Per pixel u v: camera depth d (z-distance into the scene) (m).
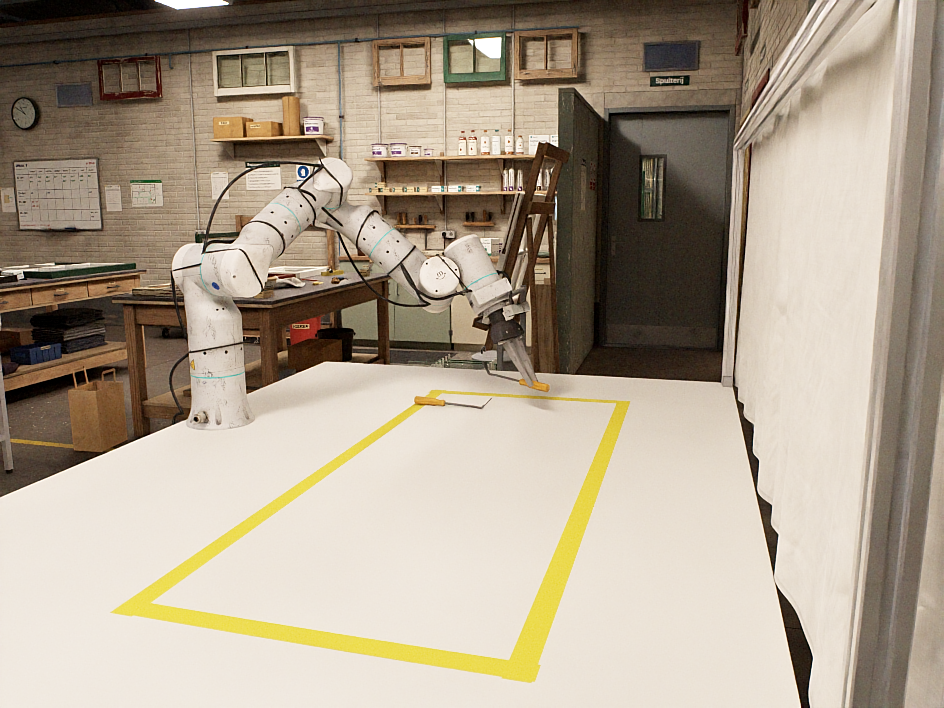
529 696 0.806
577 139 6.017
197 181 8.587
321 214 2.042
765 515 3.458
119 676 0.837
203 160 8.524
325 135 8.118
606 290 7.730
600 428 1.798
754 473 4.011
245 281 1.725
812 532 0.905
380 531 1.225
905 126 0.388
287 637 0.918
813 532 0.900
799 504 0.966
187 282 1.760
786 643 0.901
